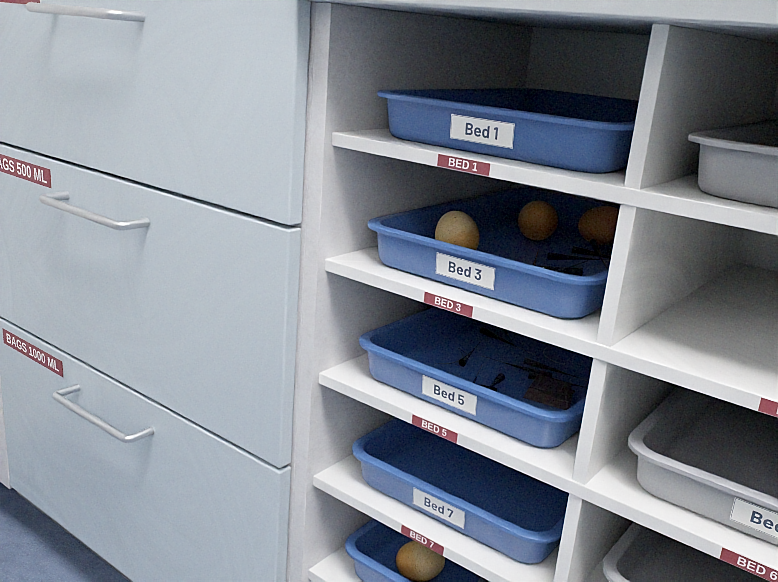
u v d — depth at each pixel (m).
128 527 1.017
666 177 0.579
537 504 0.790
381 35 0.718
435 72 0.801
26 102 0.952
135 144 0.833
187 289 0.830
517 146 0.612
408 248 0.699
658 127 0.536
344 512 0.880
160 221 0.834
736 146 0.503
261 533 0.839
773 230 0.489
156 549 0.984
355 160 0.735
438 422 0.695
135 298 0.894
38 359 1.073
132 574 1.037
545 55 0.935
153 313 0.878
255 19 0.686
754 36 0.596
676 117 0.562
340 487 0.796
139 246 0.868
